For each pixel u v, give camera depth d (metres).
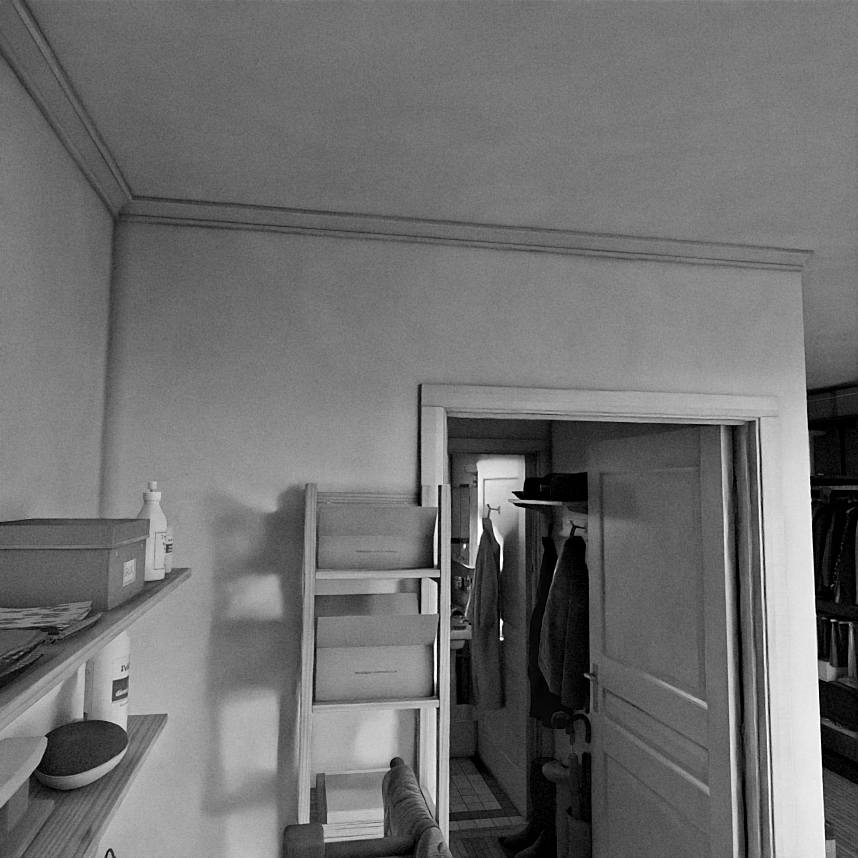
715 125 1.375
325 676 1.487
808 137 1.418
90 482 1.618
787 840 1.941
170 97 1.294
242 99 1.298
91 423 1.614
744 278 2.092
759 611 2.018
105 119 1.374
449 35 1.110
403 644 1.521
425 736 1.725
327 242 1.868
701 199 1.723
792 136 1.415
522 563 4.004
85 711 1.377
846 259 2.155
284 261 1.842
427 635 1.517
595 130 1.398
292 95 1.284
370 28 1.095
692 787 2.244
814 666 2.021
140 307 1.764
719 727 2.118
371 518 1.528
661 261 2.046
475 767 4.593
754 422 2.062
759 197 1.709
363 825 1.456
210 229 1.814
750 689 2.031
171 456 1.746
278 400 1.807
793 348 2.102
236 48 1.148
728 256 2.073
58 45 1.144
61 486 1.421
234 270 1.816
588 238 1.969
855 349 3.500
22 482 1.220
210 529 1.748
